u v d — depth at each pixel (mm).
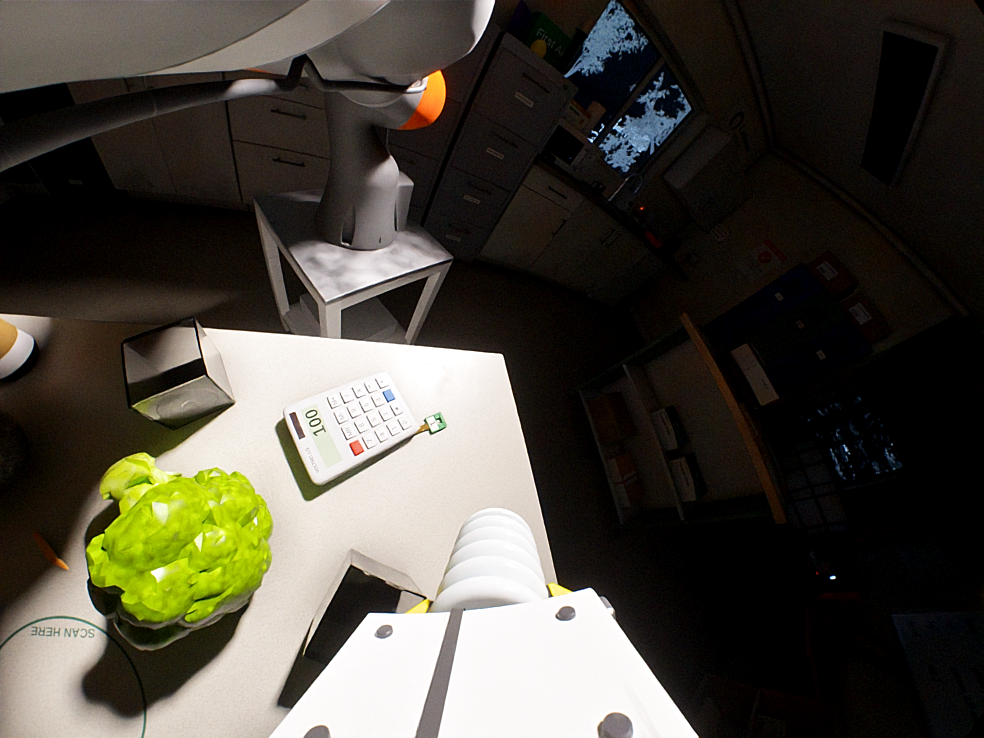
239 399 234
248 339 268
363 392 297
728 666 1018
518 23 784
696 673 929
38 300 399
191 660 101
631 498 1240
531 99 930
